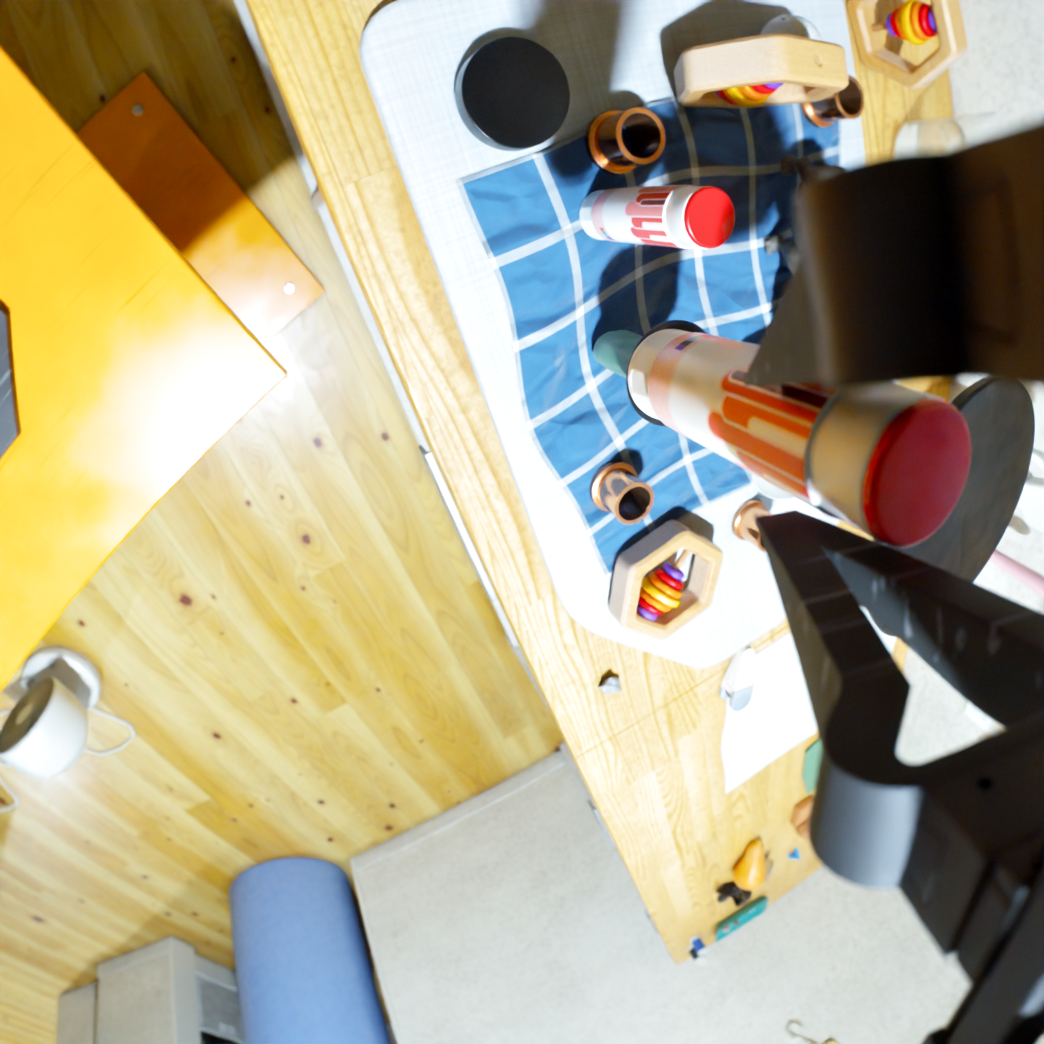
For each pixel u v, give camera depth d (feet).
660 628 1.561
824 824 0.218
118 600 3.730
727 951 4.395
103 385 1.104
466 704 5.643
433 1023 4.501
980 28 1.103
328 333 3.548
